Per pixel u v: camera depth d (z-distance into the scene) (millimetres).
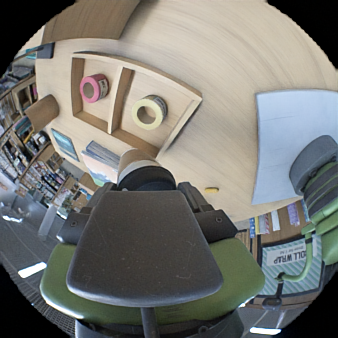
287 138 126
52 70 91
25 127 103
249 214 422
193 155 241
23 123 92
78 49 74
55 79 116
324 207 56
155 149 232
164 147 191
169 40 82
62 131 271
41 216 2959
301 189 140
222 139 191
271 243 455
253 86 103
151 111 174
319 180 78
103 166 281
